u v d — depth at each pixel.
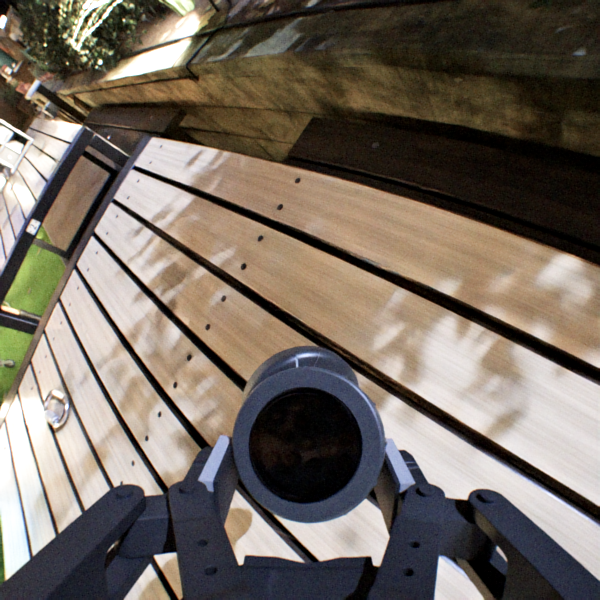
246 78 0.981
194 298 0.455
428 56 0.527
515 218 0.573
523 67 0.440
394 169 0.730
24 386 0.686
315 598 0.063
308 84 0.856
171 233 0.534
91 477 0.461
